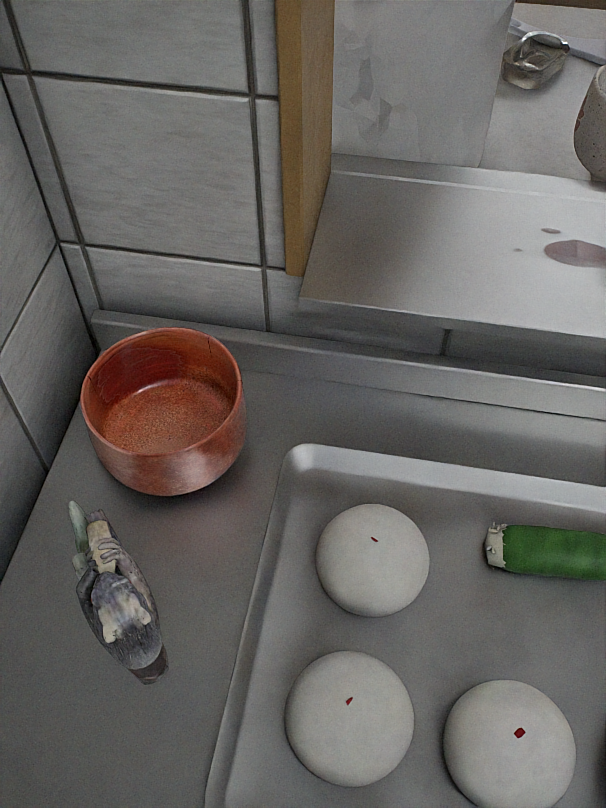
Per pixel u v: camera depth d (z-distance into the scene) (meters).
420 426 0.661
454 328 0.601
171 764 0.510
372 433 0.657
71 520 0.571
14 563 0.592
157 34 0.484
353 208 0.663
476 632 0.556
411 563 0.544
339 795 0.496
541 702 0.490
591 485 0.604
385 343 0.675
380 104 0.722
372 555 0.539
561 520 0.606
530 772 0.463
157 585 0.581
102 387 0.621
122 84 0.519
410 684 0.535
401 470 0.624
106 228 0.625
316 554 0.567
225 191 0.573
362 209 0.662
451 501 0.616
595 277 0.614
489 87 0.720
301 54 0.473
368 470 0.630
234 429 0.585
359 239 0.641
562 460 0.640
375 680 0.493
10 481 0.624
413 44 0.672
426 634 0.555
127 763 0.511
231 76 0.498
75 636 0.559
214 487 0.628
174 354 0.644
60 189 0.601
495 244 0.637
